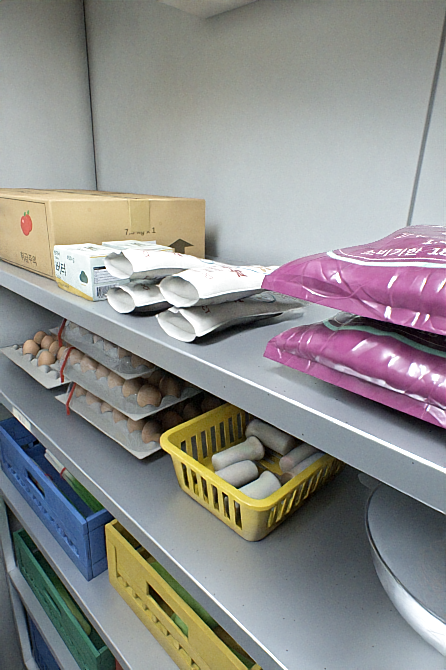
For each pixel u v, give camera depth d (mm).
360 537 599
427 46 601
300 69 742
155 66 996
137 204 761
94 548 905
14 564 1400
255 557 561
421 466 277
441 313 269
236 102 855
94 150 1260
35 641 1484
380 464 298
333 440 323
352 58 676
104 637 825
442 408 286
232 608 493
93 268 579
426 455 280
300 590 518
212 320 462
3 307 1198
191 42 903
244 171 880
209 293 438
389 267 306
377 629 476
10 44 1044
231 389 393
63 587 1337
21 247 757
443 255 293
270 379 380
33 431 851
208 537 589
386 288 293
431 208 644
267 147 827
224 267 490
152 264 531
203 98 914
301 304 562
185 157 994
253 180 869
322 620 484
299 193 800
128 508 636
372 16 642
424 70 610
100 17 1099
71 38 1136
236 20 812
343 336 335
